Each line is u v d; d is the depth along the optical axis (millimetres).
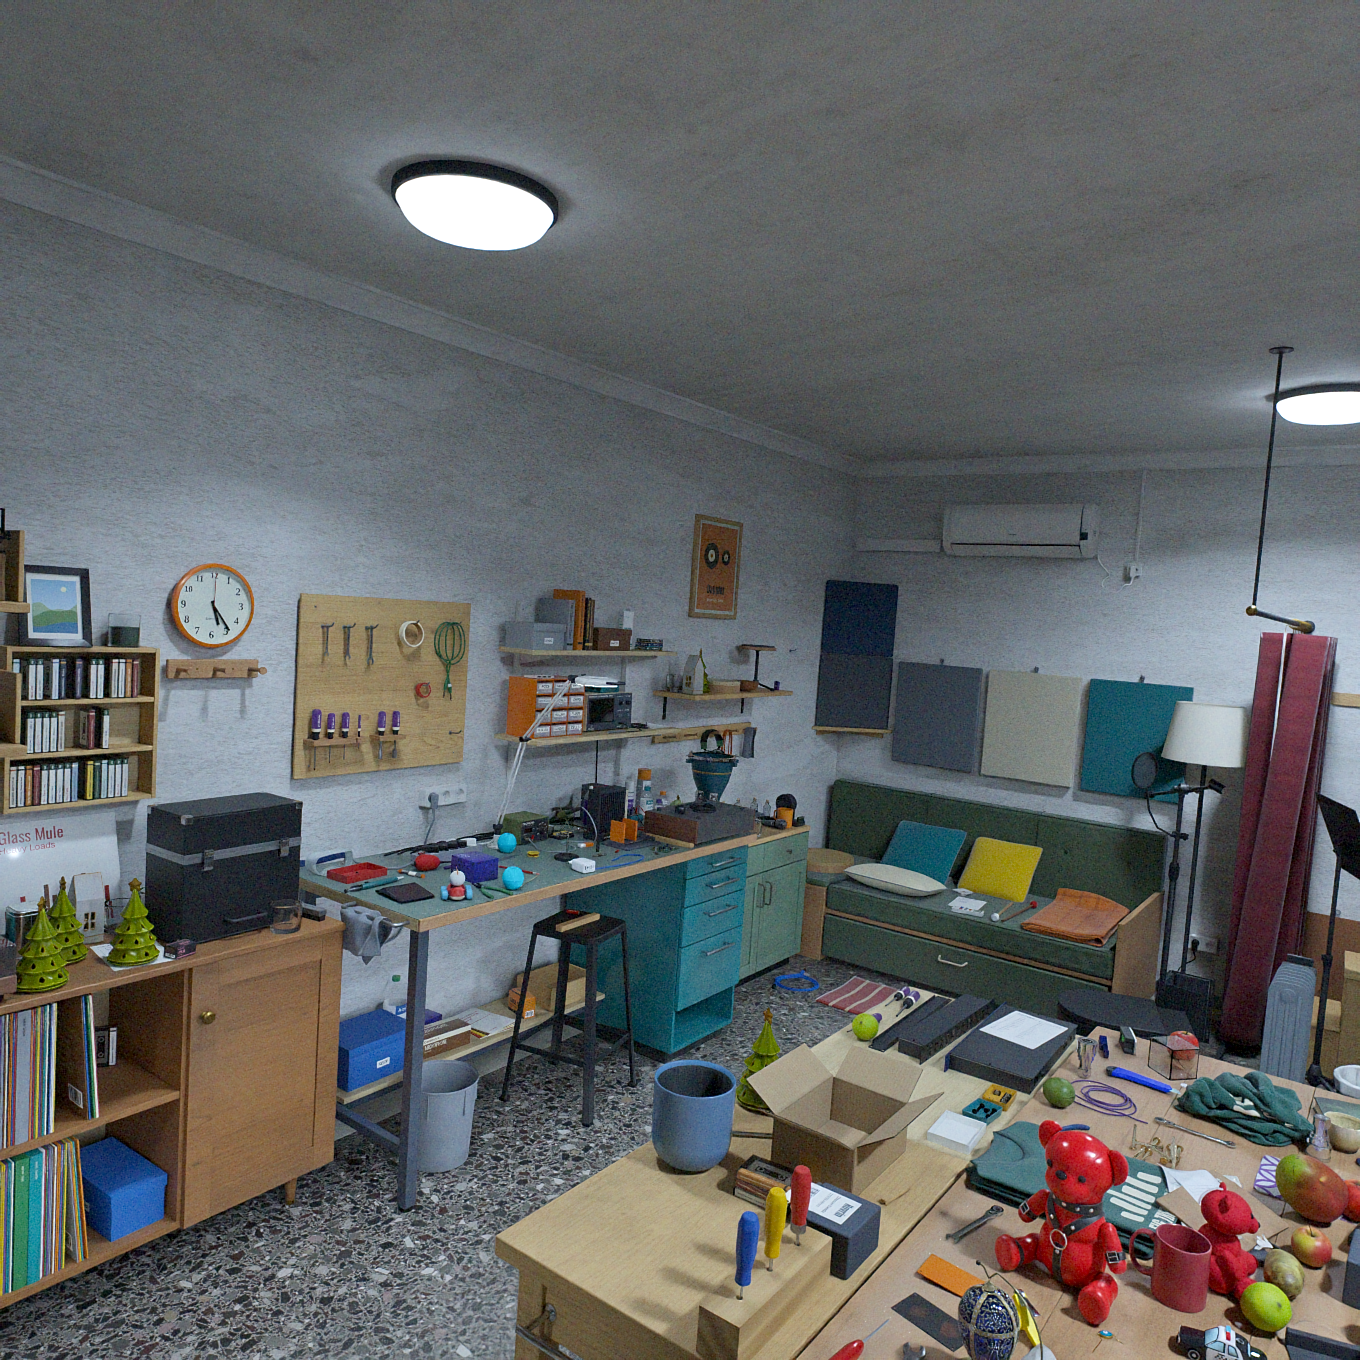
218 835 2725
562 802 4360
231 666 3059
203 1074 2663
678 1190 1871
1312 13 1554
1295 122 1877
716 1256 1686
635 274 2982
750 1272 1476
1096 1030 2719
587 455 4279
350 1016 3573
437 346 3599
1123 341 3322
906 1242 1727
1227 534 5077
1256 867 4480
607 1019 4240
